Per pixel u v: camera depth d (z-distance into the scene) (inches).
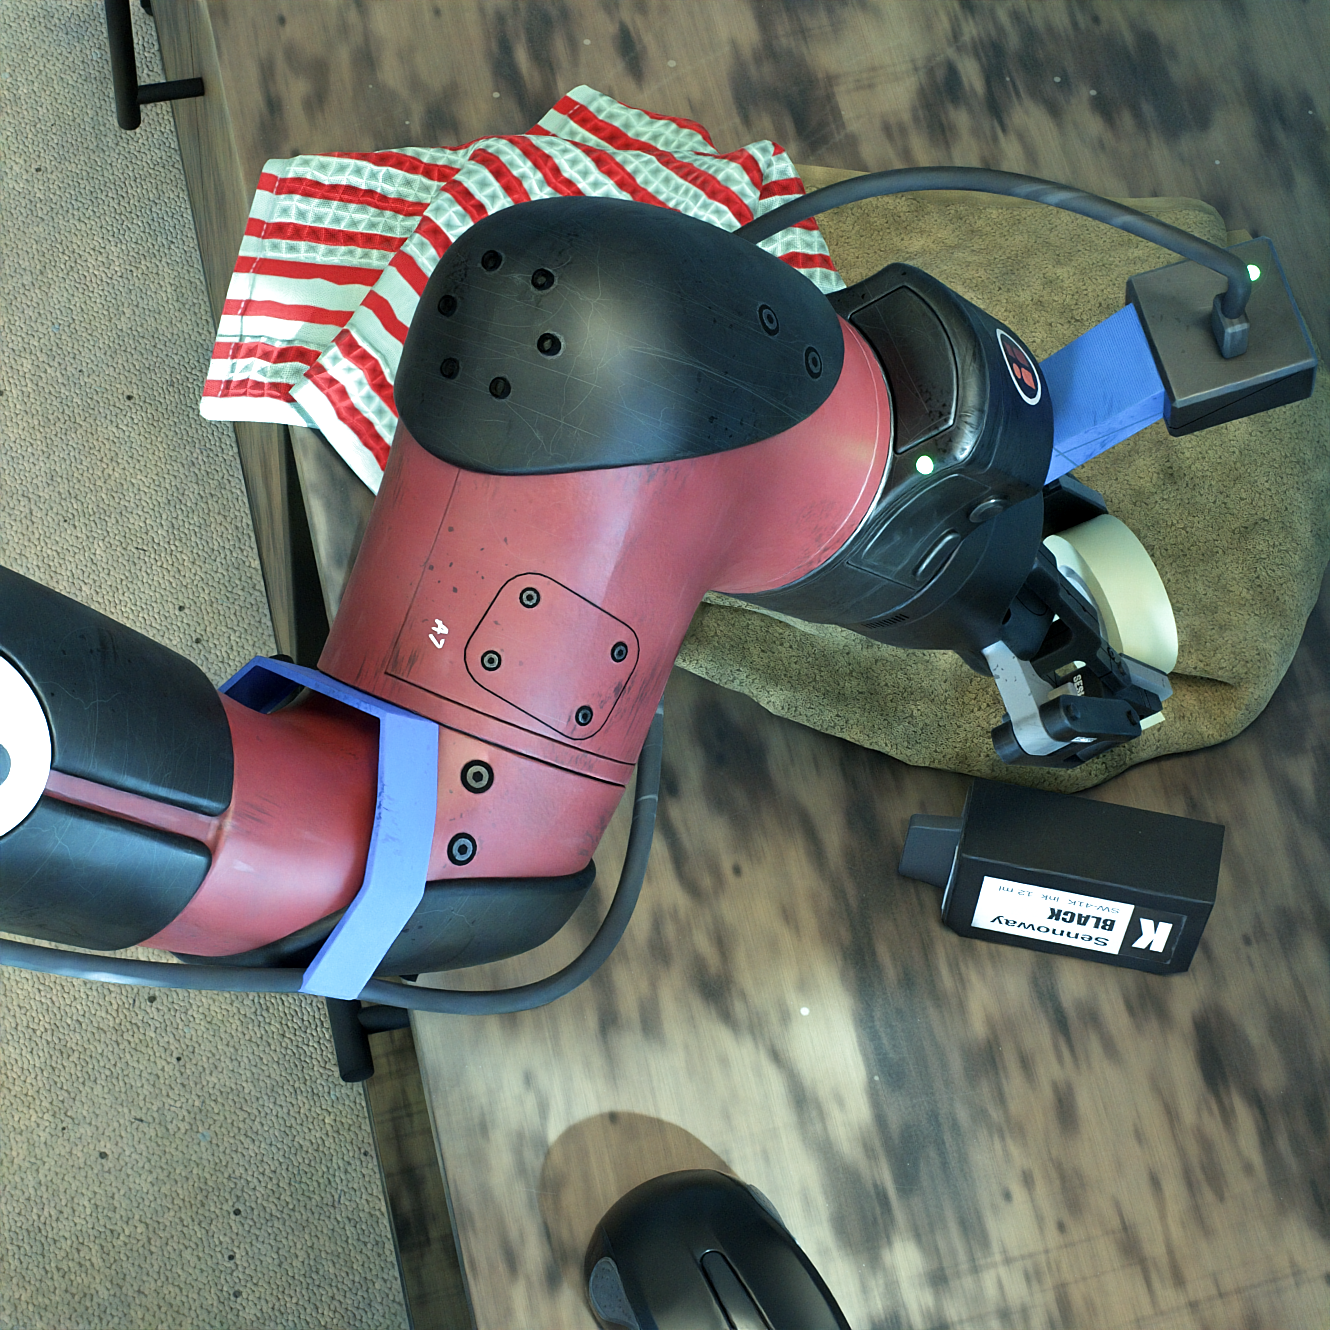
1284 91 58.29
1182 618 52.08
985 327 41.21
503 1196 48.76
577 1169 49.00
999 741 44.88
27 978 81.77
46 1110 80.30
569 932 50.65
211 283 84.54
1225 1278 48.74
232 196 72.80
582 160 55.59
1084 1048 50.22
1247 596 52.52
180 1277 78.65
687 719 52.34
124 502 87.78
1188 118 57.94
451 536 37.66
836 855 51.43
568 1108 49.41
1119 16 58.85
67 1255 78.75
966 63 58.23
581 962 39.67
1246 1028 50.49
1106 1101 49.86
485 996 38.60
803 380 38.89
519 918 38.19
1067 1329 48.28
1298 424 53.88
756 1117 49.49
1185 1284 48.67
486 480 37.55
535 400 37.22
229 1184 79.71
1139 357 42.17
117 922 35.74
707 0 58.57
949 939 50.90
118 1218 79.21
